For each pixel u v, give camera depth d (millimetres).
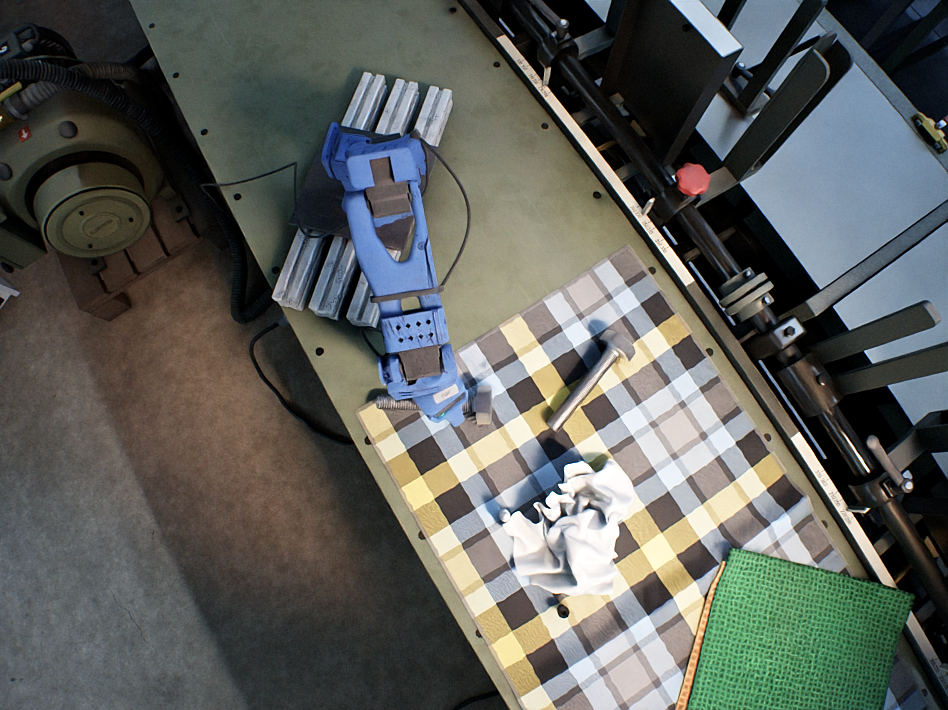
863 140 674
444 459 572
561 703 518
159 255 1433
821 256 632
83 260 1429
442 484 566
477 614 537
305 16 707
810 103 495
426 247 397
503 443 577
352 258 595
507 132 664
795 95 469
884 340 449
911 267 632
